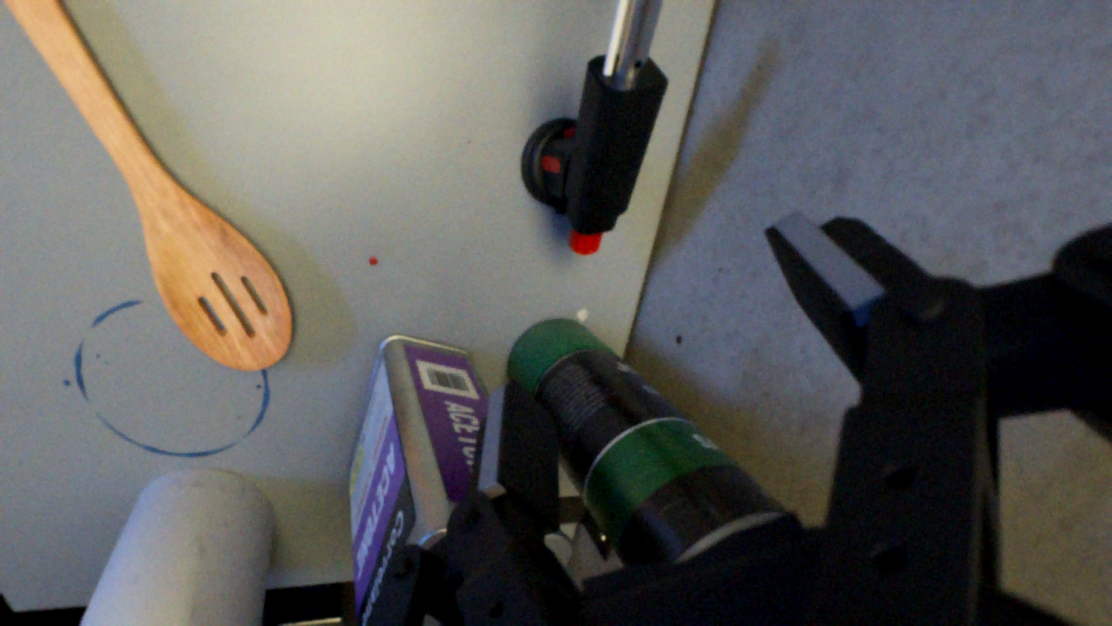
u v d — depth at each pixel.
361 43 0.222
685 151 0.285
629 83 0.181
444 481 0.188
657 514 0.184
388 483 0.227
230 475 0.329
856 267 0.075
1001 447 0.146
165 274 0.244
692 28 0.249
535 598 0.070
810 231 0.087
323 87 0.229
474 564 0.091
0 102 0.201
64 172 0.221
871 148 0.180
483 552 0.092
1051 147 0.128
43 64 0.198
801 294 0.096
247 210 0.249
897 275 0.073
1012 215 0.139
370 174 0.254
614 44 0.174
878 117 0.176
